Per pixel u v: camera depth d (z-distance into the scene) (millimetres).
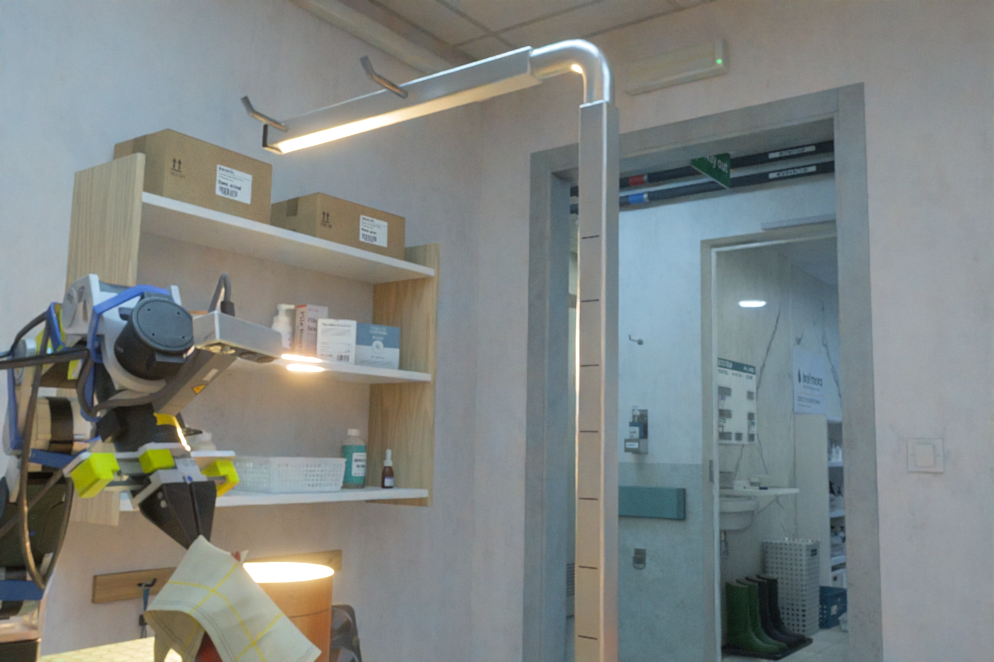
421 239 3002
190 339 760
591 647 659
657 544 4141
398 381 2640
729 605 5072
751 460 5650
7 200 1919
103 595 2019
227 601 693
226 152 2105
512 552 3023
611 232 703
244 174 2145
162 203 1937
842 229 2497
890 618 2317
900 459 2347
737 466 5460
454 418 3085
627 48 2987
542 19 2964
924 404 2328
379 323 2767
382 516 2775
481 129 3313
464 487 3106
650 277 4322
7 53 1937
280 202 2439
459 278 3154
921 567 2288
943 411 2300
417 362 2657
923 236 2377
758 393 5819
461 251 3173
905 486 2332
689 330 4171
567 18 2956
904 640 2292
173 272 2234
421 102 826
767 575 5498
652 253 4330
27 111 1965
